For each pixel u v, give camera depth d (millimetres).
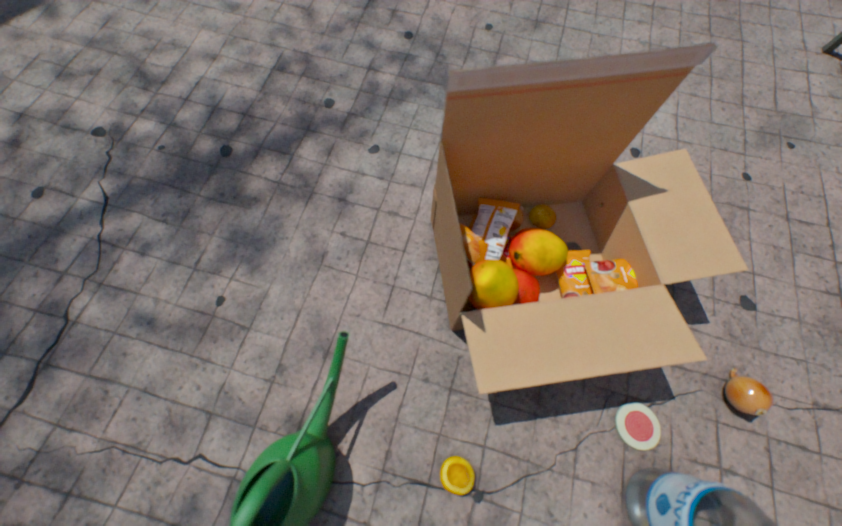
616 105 734
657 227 860
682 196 875
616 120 777
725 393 902
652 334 751
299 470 668
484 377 710
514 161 864
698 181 881
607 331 756
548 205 1095
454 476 803
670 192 884
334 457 832
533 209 1061
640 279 886
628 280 901
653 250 844
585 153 874
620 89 695
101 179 1103
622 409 888
